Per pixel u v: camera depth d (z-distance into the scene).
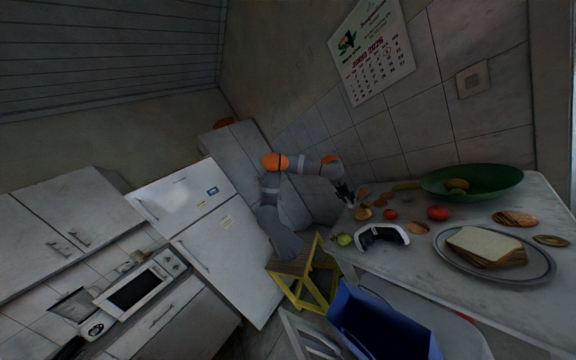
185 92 1.565
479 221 0.464
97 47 0.876
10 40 0.685
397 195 0.773
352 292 0.571
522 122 0.494
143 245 1.246
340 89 0.834
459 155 0.648
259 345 1.077
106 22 0.804
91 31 0.803
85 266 1.057
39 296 0.939
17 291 0.747
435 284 0.391
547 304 0.281
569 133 0.449
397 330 0.481
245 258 1.123
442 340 0.448
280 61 0.999
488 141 0.568
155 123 1.385
